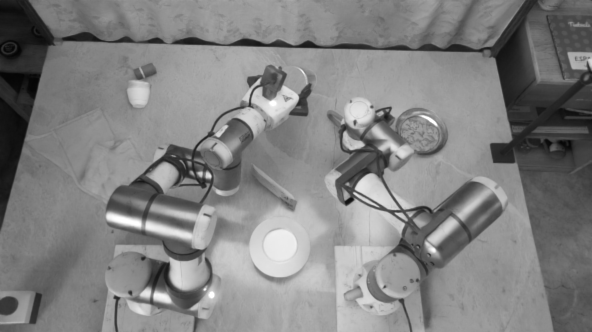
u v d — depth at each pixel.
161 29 1.340
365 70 1.391
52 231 1.151
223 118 1.302
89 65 1.349
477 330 1.107
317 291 1.124
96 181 1.187
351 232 1.188
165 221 0.736
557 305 1.916
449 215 0.749
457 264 1.168
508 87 1.605
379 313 1.070
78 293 1.096
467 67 1.414
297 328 1.088
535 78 1.441
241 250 1.155
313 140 1.288
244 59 1.385
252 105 0.954
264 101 0.962
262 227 1.125
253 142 1.276
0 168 2.002
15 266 1.114
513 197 1.249
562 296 1.932
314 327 1.091
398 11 1.286
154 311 1.051
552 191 2.120
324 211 1.207
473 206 0.753
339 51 1.414
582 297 1.934
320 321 1.097
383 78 1.383
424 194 1.240
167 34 1.357
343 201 0.877
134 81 1.259
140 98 1.260
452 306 1.127
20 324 1.063
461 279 1.154
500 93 1.382
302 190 1.227
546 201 2.099
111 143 1.234
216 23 1.323
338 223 1.196
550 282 1.952
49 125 1.266
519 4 1.280
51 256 1.127
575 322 1.893
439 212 0.764
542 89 1.462
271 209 1.202
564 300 1.925
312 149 1.277
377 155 0.868
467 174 1.270
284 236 1.114
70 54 1.361
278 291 1.120
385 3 1.258
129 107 1.301
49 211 1.171
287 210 1.203
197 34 1.395
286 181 1.235
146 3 1.262
